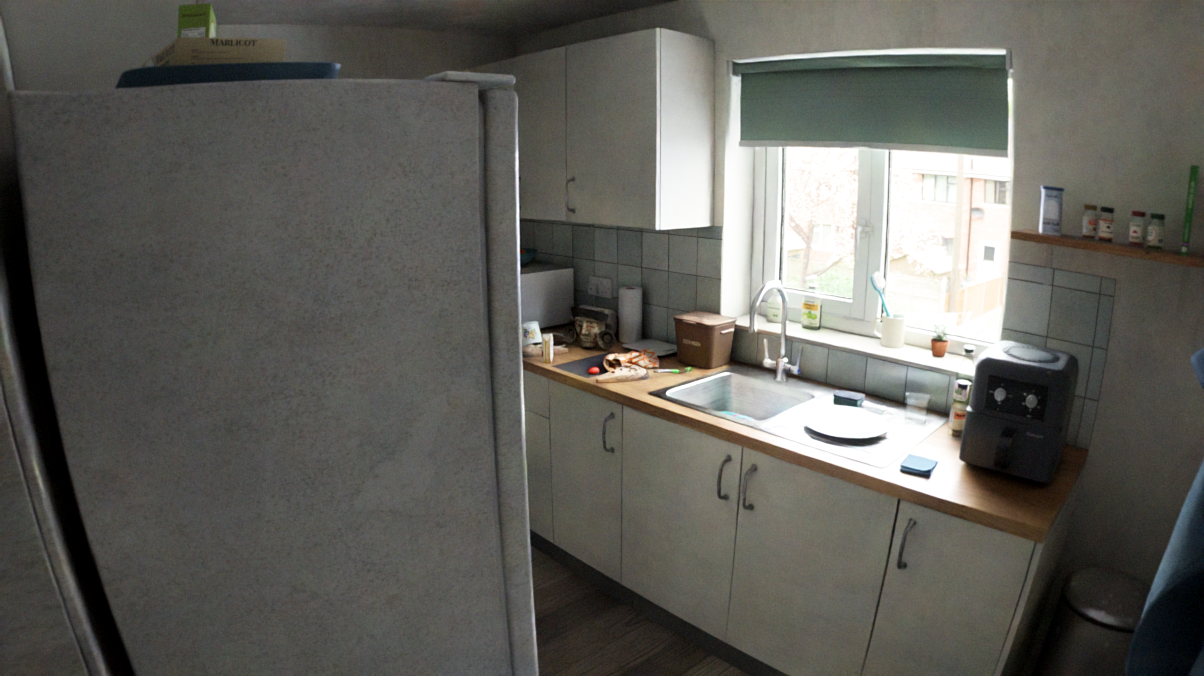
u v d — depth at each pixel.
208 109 0.580
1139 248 1.394
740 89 2.485
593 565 2.591
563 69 2.644
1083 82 1.518
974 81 1.819
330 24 2.668
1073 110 1.561
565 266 3.329
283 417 0.696
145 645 0.603
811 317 2.487
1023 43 1.624
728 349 2.586
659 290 2.895
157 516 0.606
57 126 0.480
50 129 0.476
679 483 2.172
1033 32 1.592
